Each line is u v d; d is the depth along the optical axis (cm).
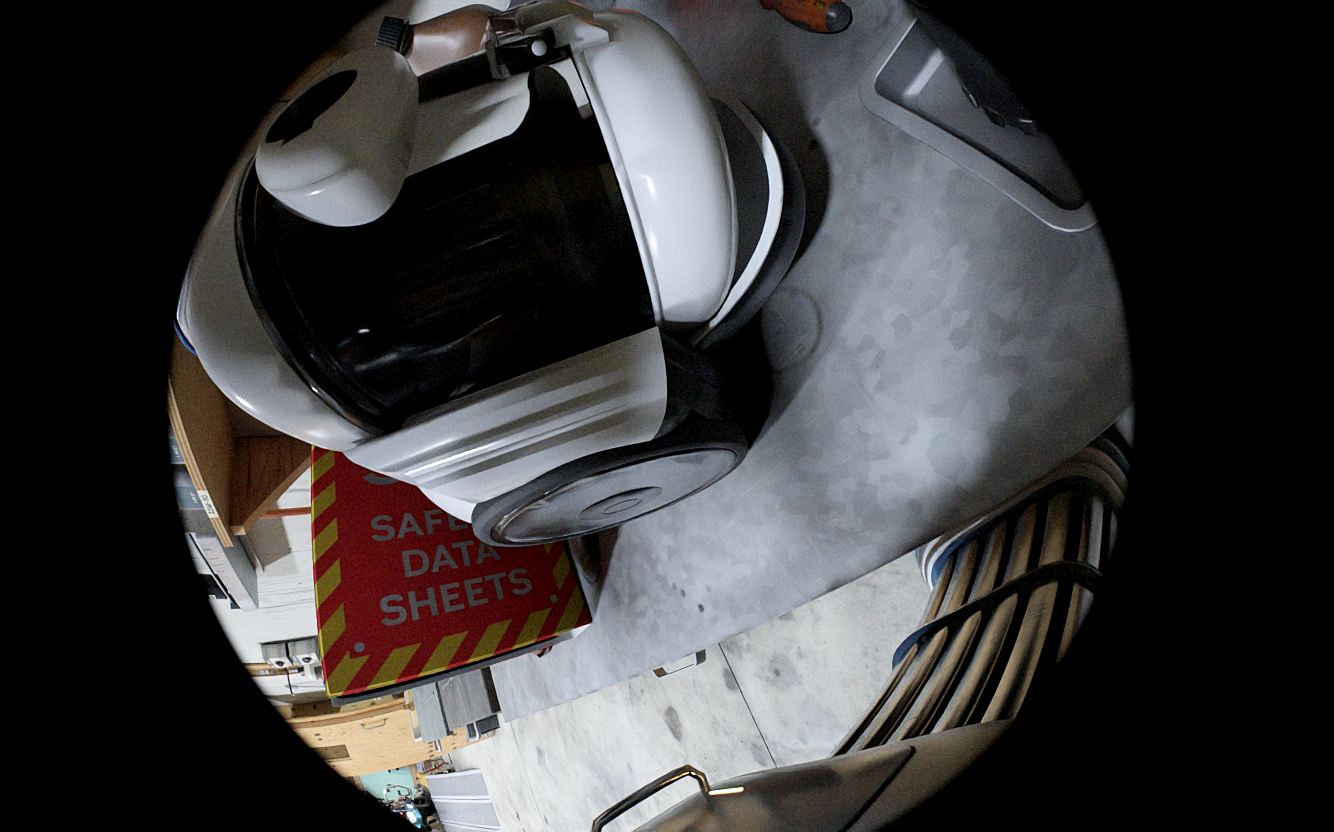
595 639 44.9
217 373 12.8
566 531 28.0
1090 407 14.5
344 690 29.9
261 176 11.6
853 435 23.0
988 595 43.4
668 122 13.3
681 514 34.1
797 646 124.2
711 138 14.2
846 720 110.1
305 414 15.2
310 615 148.8
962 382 18.7
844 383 23.5
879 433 21.9
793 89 25.4
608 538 42.6
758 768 133.4
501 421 17.4
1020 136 15.6
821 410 24.6
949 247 19.0
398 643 34.6
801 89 25.0
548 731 270.9
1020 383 16.8
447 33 28.8
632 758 192.7
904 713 33.4
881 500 21.8
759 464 28.1
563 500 20.8
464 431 17.4
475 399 17.7
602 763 215.4
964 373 18.6
